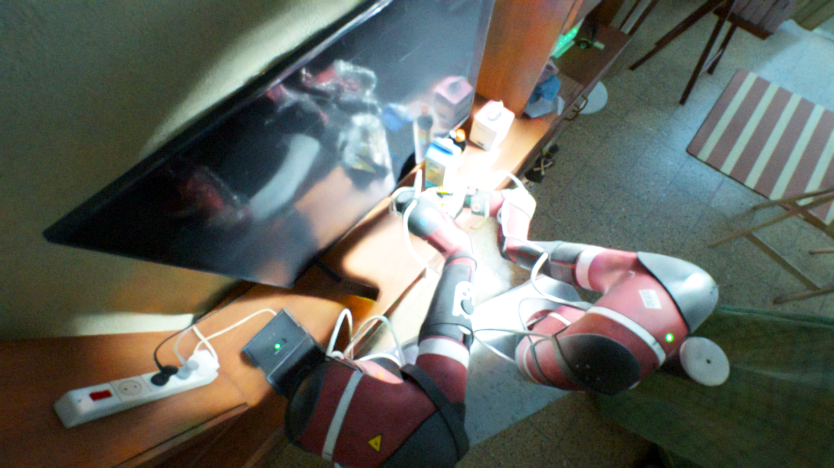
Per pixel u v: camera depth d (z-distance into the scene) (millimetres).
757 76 1890
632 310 349
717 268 1477
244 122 381
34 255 469
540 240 1532
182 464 707
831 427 666
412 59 569
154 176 339
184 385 648
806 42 1999
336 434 298
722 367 451
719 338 1141
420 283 1460
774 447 740
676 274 357
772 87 1859
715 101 1833
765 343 966
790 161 1676
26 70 340
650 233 1542
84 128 414
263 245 596
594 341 347
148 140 486
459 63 726
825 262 1484
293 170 516
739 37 2018
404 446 295
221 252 513
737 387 889
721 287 1445
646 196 1614
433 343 407
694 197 1611
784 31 2035
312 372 363
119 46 386
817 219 1372
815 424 693
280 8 508
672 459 1108
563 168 1677
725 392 927
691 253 1504
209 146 366
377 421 307
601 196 1616
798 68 1920
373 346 1363
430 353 395
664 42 1689
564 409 1272
